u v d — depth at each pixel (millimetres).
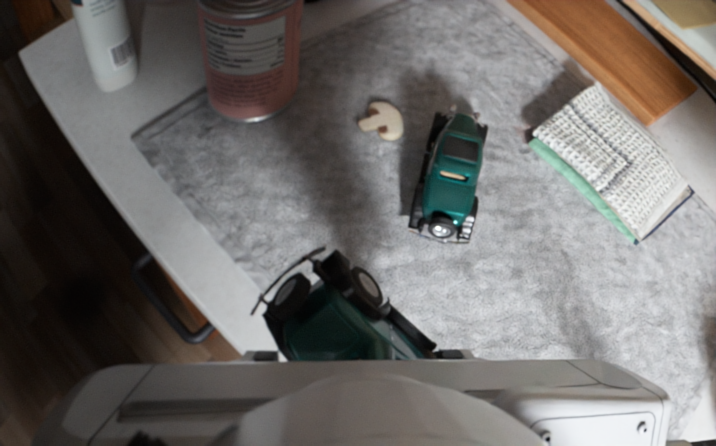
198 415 97
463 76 390
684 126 551
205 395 103
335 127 312
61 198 587
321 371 137
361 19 342
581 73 481
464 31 403
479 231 362
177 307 743
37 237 546
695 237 496
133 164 218
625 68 496
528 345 362
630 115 503
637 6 413
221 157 256
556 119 411
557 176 419
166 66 236
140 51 221
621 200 427
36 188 544
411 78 358
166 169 230
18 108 494
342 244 299
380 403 62
